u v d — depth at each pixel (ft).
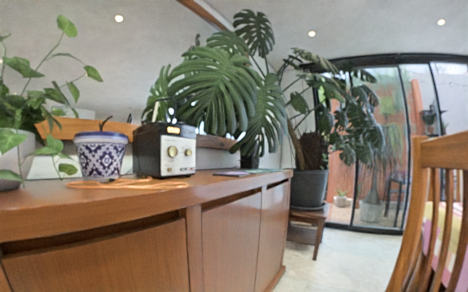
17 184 0.842
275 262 3.570
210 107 2.566
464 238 0.350
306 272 3.928
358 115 4.993
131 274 1.026
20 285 0.444
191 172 2.160
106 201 0.890
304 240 4.897
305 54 3.851
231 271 2.069
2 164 0.660
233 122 2.755
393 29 2.979
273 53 6.252
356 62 5.510
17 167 0.792
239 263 2.224
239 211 2.149
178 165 1.995
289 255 4.948
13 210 0.474
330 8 3.236
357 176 5.972
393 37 3.312
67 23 0.676
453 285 0.329
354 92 4.677
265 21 3.624
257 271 2.748
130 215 1.012
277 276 3.679
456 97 4.382
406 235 1.067
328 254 4.645
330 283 3.273
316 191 4.692
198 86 2.532
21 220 0.503
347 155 4.939
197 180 1.854
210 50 2.796
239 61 2.938
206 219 1.662
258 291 2.919
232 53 3.311
